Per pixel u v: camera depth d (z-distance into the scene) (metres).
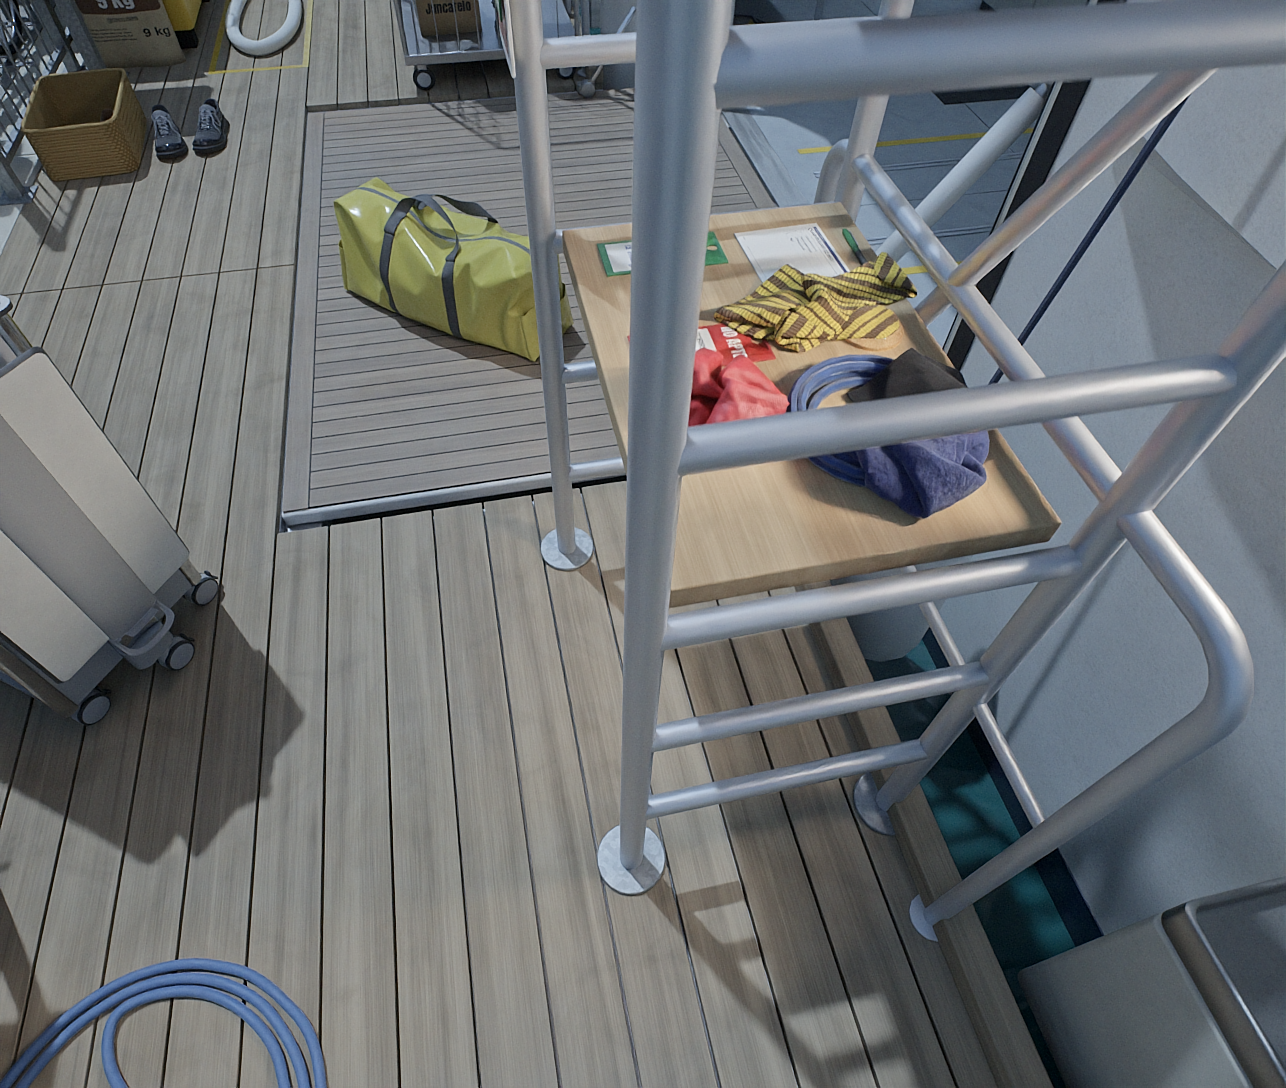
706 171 0.450
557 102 3.625
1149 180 1.423
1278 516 1.286
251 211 3.032
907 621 2.014
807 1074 1.404
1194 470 1.429
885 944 1.533
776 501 0.975
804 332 1.138
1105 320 1.576
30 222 2.959
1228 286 1.307
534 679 1.859
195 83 3.672
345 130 3.429
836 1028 1.447
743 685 1.861
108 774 1.703
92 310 2.652
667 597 0.818
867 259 1.291
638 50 0.411
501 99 3.632
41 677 1.591
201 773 1.708
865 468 0.946
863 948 1.528
